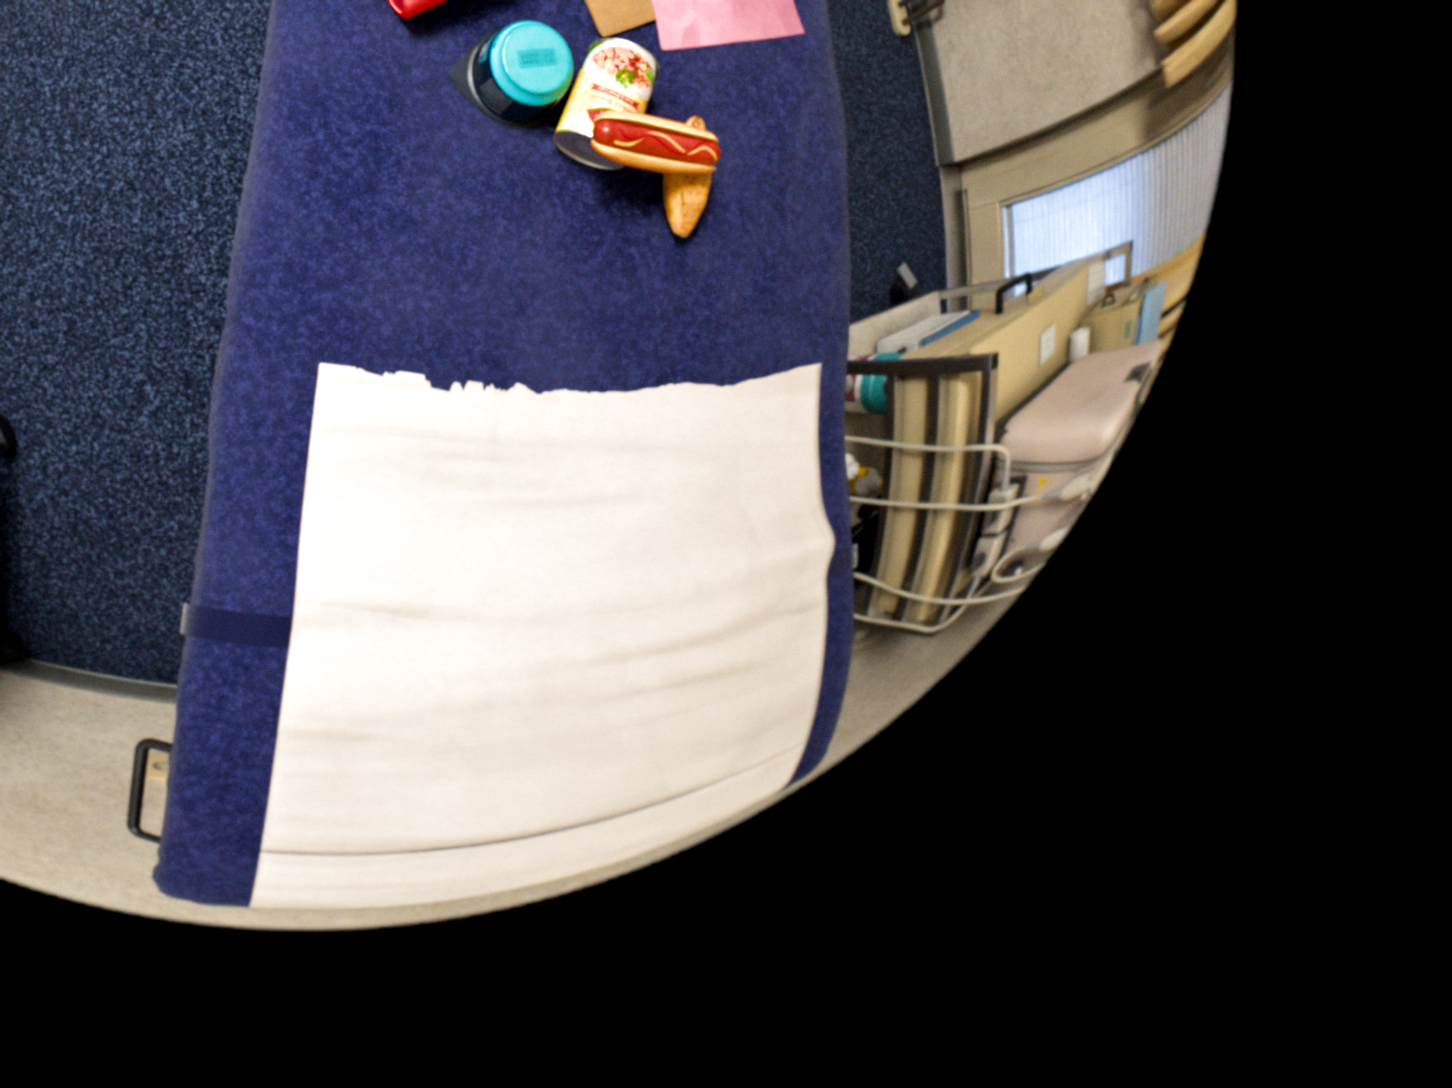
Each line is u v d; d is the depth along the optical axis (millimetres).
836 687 305
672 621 411
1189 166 460
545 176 659
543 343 597
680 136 586
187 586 984
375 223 637
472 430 562
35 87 1323
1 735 609
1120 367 329
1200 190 375
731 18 726
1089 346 499
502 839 257
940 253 1234
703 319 605
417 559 484
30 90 1321
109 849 355
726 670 370
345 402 571
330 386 576
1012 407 521
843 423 547
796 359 586
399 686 395
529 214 644
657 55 711
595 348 595
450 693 387
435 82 691
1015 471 400
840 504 483
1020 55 1078
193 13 1396
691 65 707
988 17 1196
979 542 373
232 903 182
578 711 367
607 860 186
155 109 1320
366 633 431
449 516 516
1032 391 524
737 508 503
